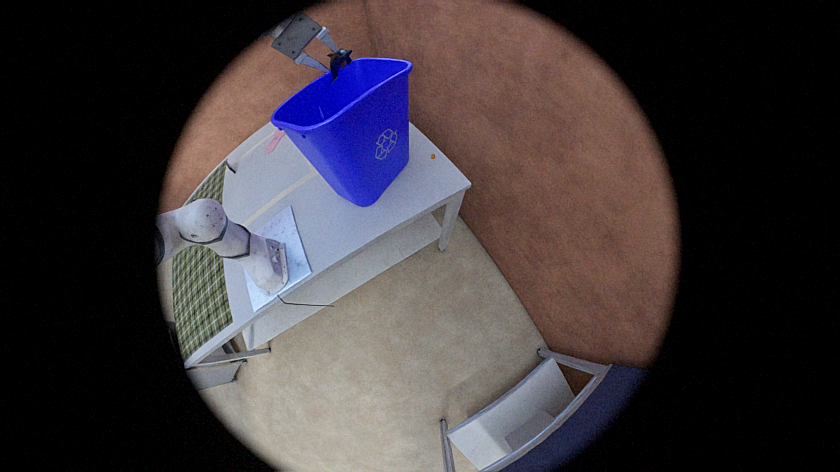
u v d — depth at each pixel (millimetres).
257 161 788
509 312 1295
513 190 806
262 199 693
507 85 473
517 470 352
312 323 1318
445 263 1433
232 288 567
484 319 1291
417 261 1446
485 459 745
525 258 1000
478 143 827
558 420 483
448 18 399
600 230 466
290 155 767
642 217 295
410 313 1330
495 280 1375
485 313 1304
